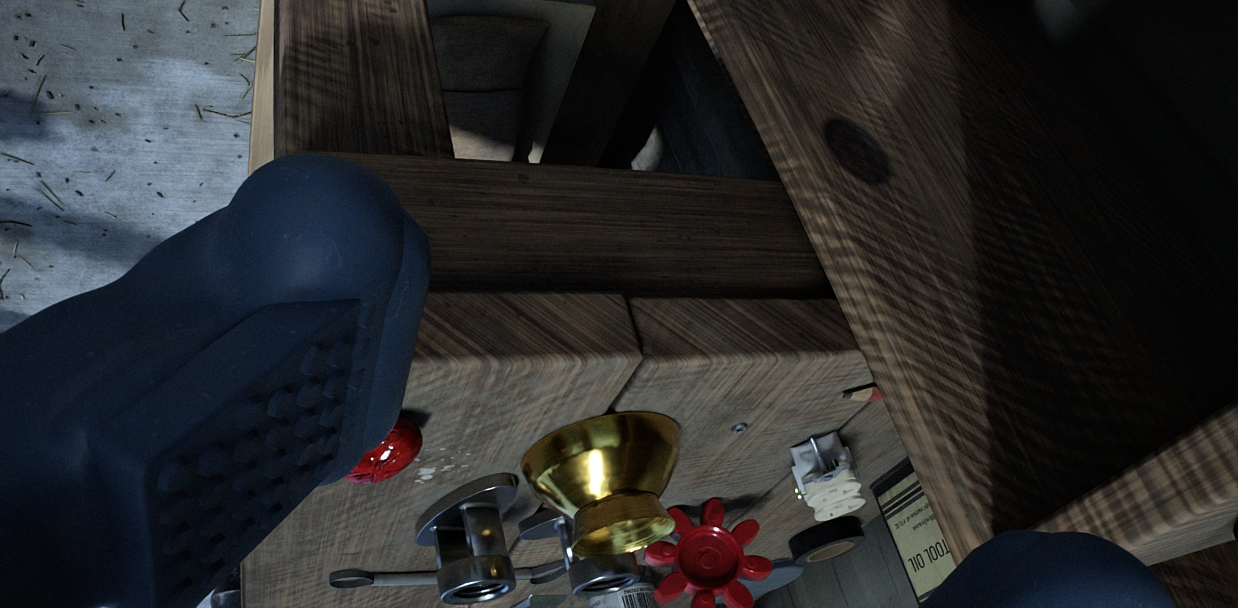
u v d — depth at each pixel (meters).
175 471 0.060
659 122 1.175
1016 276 0.375
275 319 0.073
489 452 0.420
